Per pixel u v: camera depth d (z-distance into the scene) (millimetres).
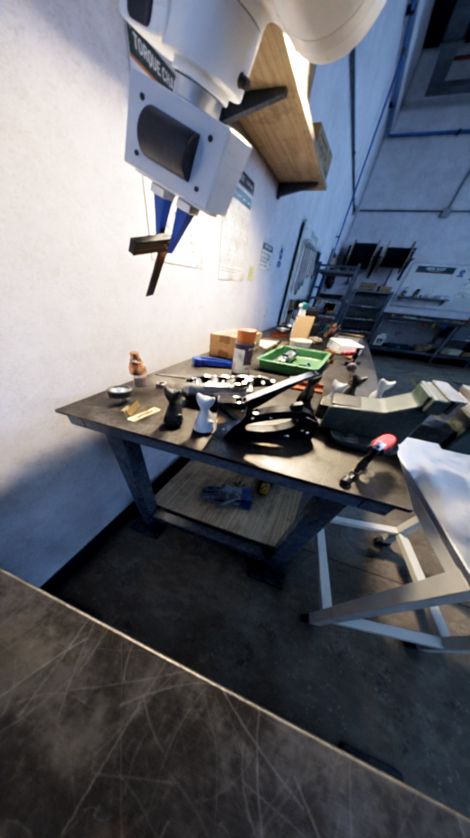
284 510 1095
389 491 400
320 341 1476
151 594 896
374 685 732
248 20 215
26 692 180
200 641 790
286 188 1180
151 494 951
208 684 191
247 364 787
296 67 574
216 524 1003
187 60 234
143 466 805
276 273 1689
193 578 956
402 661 786
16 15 322
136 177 551
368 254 4041
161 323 827
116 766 156
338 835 142
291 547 743
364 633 843
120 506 1073
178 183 308
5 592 234
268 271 1527
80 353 602
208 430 503
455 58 2521
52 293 493
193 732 170
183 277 833
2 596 231
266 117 734
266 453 465
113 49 425
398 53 2273
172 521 1017
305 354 1131
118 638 211
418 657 798
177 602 880
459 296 4345
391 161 3603
